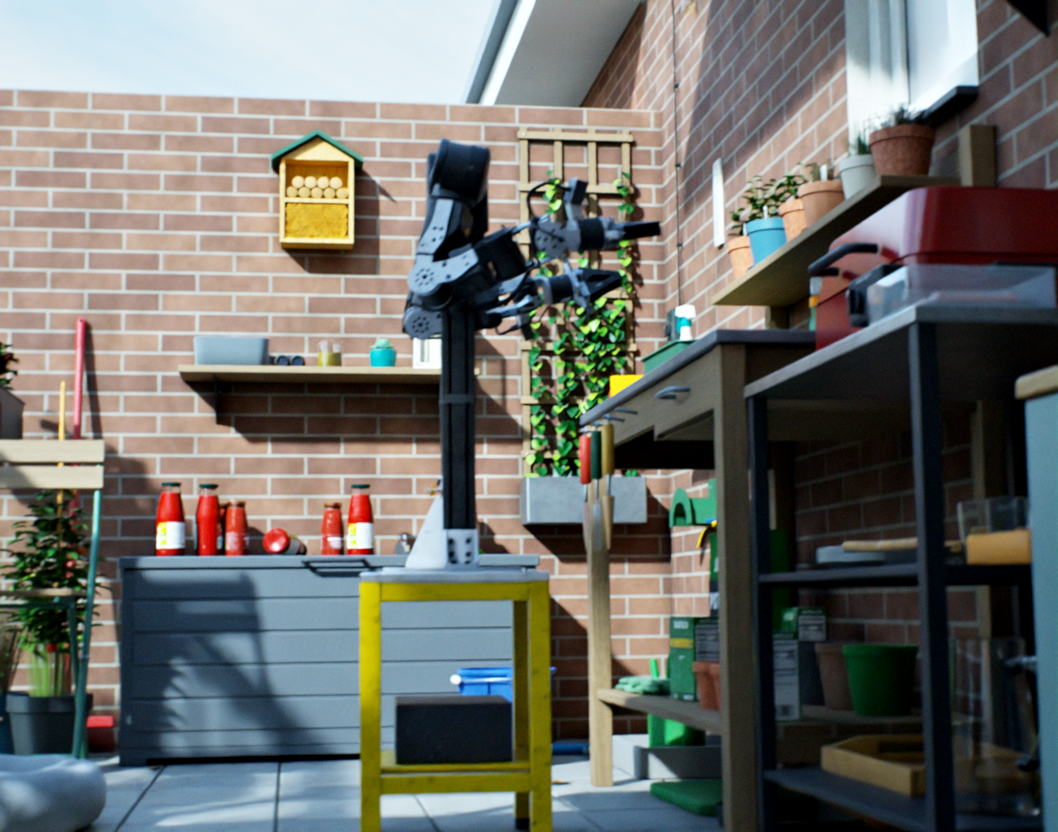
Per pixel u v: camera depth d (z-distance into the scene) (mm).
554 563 4973
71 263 4858
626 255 5101
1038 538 1427
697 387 2752
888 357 2131
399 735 2717
